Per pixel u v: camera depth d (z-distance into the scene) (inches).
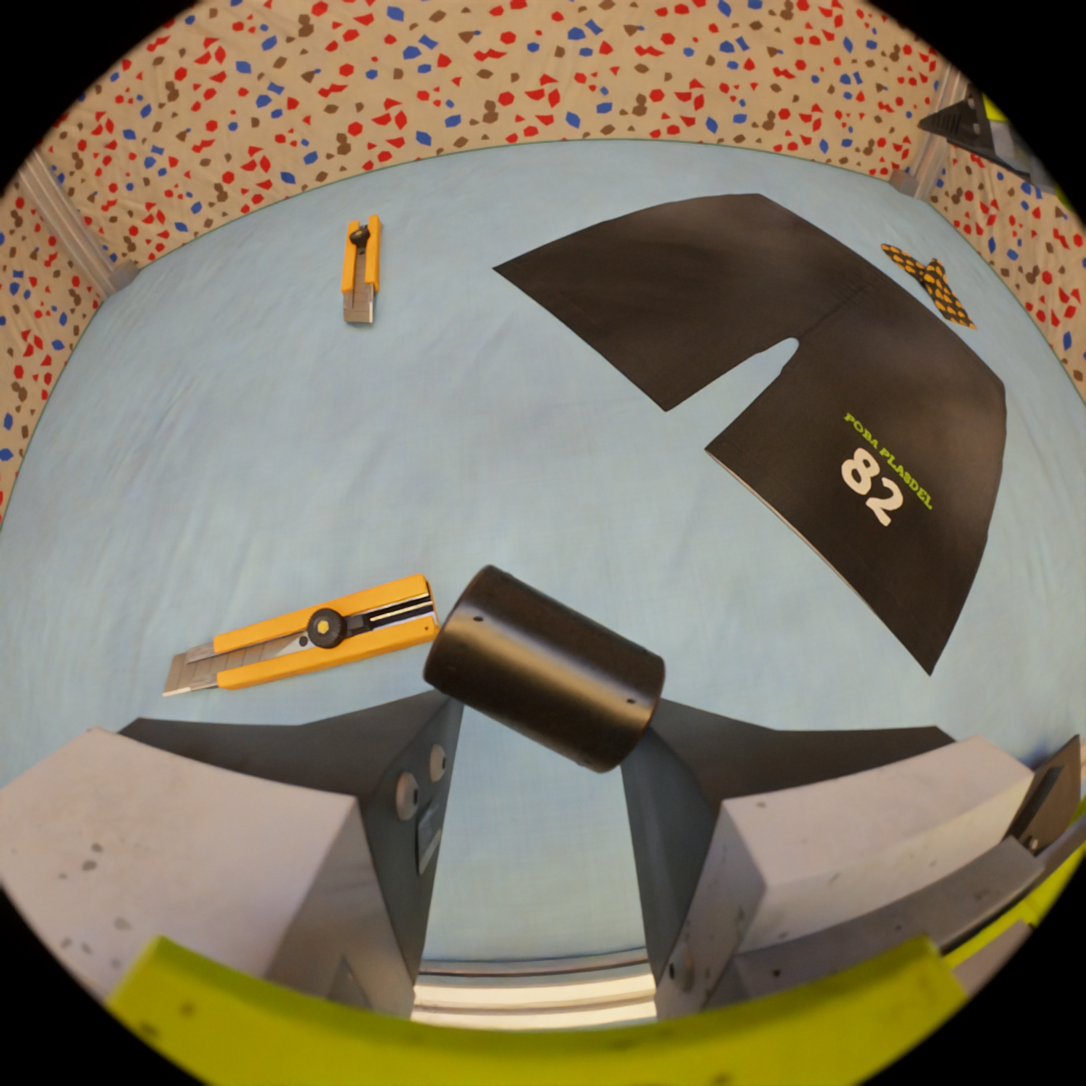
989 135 2.67
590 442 11.08
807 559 9.57
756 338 12.08
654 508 10.31
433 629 9.00
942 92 9.76
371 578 10.15
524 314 13.02
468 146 18.74
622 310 12.72
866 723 8.01
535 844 7.81
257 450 11.90
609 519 10.28
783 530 9.88
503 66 14.38
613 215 15.21
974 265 14.87
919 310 12.75
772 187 16.54
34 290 12.62
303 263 15.72
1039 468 9.89
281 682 9.33
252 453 11.88
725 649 9.00
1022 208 10.12
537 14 11.59
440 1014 5.41
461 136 18.09
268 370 13.19
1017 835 4.64
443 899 7.41
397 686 9.19
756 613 9.22
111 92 7.76
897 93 11.77
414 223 15.97
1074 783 4.81
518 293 13.45
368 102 15.11
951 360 11.71
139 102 9.47
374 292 13.68
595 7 11.17
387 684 9.22
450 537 10.39
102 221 14.92
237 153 15.42
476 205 16.16
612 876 7.43
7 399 12.37
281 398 12.59
